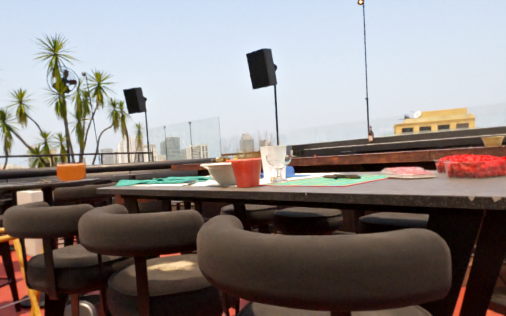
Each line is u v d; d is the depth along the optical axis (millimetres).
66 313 2474
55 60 9228
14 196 5583
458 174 1121
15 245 2159
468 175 1103
